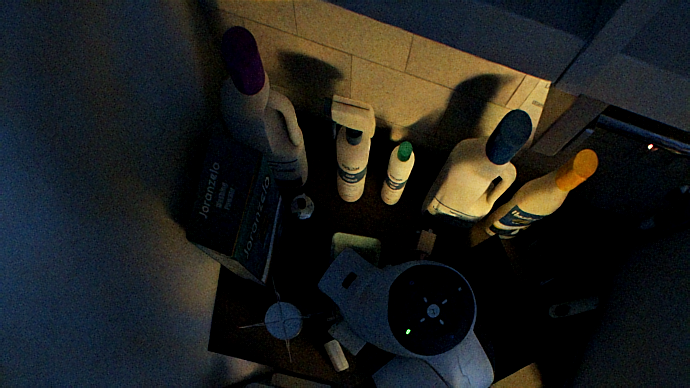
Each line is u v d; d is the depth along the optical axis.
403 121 0.532
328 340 0.713
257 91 0.417
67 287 0.326
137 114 0.362
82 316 0.354
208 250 0.471
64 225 0.307
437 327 0.187
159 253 0.462
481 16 0.134
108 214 0.356
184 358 0.614
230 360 0.885
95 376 0.395
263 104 0.436
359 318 0.253
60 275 0.316
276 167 0.565
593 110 0.165
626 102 0.155
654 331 0.579
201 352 0.685
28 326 0.296
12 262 0.269
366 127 0.456
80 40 0.281
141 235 0.416
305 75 0.489
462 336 0.192
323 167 0.639
